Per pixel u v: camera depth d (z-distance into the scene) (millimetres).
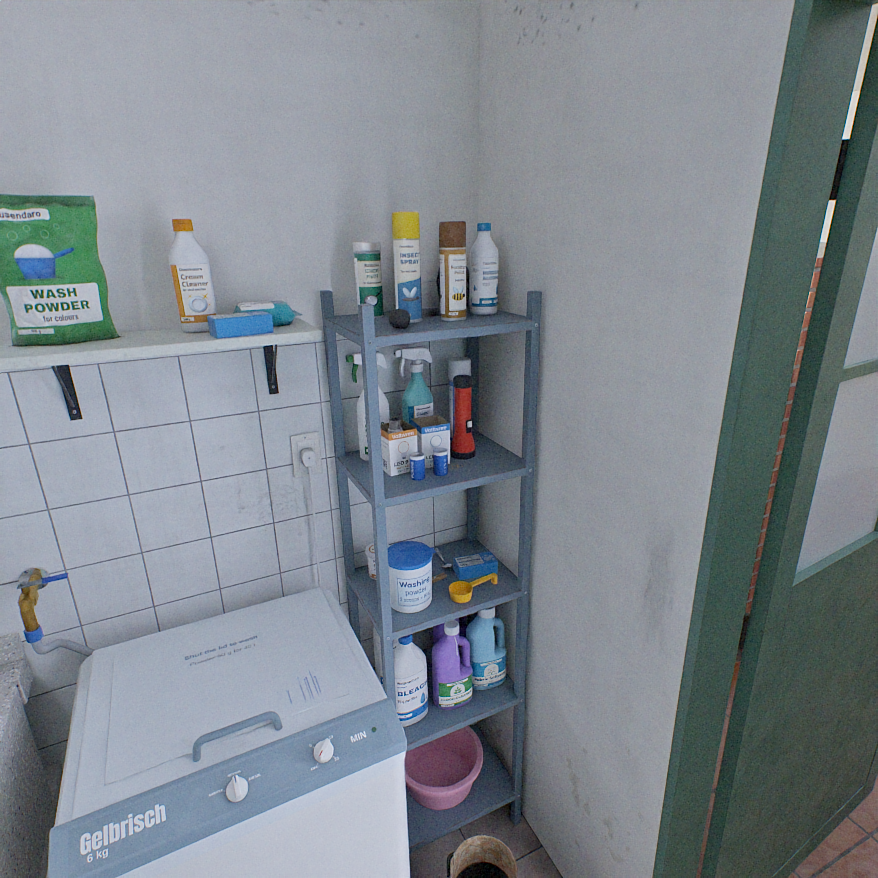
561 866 1663
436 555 1667
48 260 1018
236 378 1324
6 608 1264
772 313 852
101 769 1000
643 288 1015
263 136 1207
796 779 1468
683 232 922
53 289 1024
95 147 1093
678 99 892
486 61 1328
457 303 1259
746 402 890
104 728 1080
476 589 1510
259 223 1253
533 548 1501
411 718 1539
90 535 1291
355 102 1264
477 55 1348
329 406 1443
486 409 1603
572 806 1548
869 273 2158
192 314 1154
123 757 1016
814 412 957
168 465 1318
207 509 1388
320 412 1438
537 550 1485
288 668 1206
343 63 1231
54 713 1380
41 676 1341
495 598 1474
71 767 1031
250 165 1213
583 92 1069
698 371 940
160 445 1297
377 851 1123
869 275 2162
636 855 1326
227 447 1363
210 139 1168
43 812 1248
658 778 1208
